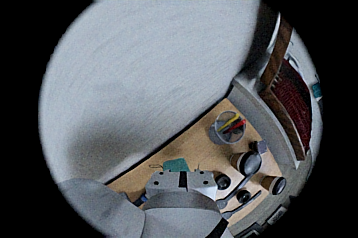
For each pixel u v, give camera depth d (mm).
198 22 55
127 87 73
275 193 73
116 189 239
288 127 132
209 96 243
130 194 229
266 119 207
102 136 90
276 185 87
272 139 208
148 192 71
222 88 267
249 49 162
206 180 85
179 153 273
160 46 62
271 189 96
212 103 327
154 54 65
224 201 178
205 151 262
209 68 135
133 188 240
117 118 91
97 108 62
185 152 271
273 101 164
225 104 306
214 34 77
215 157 250
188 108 212
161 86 104
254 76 241
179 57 84
